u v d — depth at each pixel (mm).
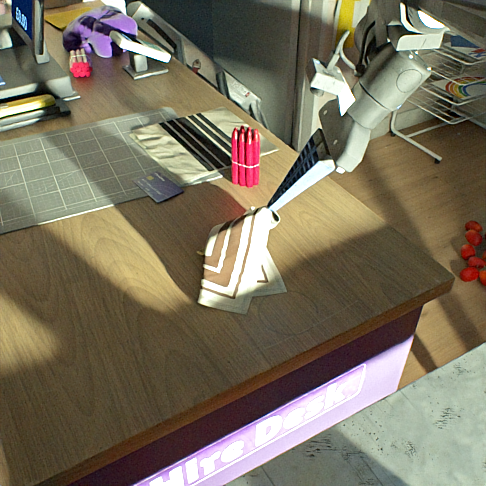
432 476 503
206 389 621
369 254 797
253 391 694
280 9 2421
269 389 713
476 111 2926
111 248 812
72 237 832
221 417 691
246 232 726
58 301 729
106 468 623
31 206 891
